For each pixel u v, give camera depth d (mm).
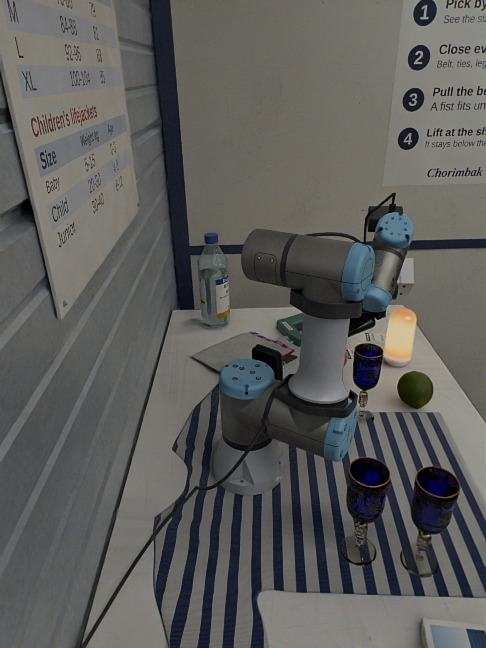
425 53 1259
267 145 1365
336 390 674
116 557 710
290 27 1230
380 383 1084
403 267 942
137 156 1023
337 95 1306
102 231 729
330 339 644
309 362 666
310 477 837
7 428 449
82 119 648
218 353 1190
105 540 745
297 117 1331
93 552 673
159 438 938
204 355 1185
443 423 954
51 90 544
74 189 611
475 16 1221
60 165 565
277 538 730
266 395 731
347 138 1358
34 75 499
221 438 818
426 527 625
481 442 908
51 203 536
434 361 1160
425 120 1336
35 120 499
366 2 1206
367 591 654
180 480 841
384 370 1130
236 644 596
